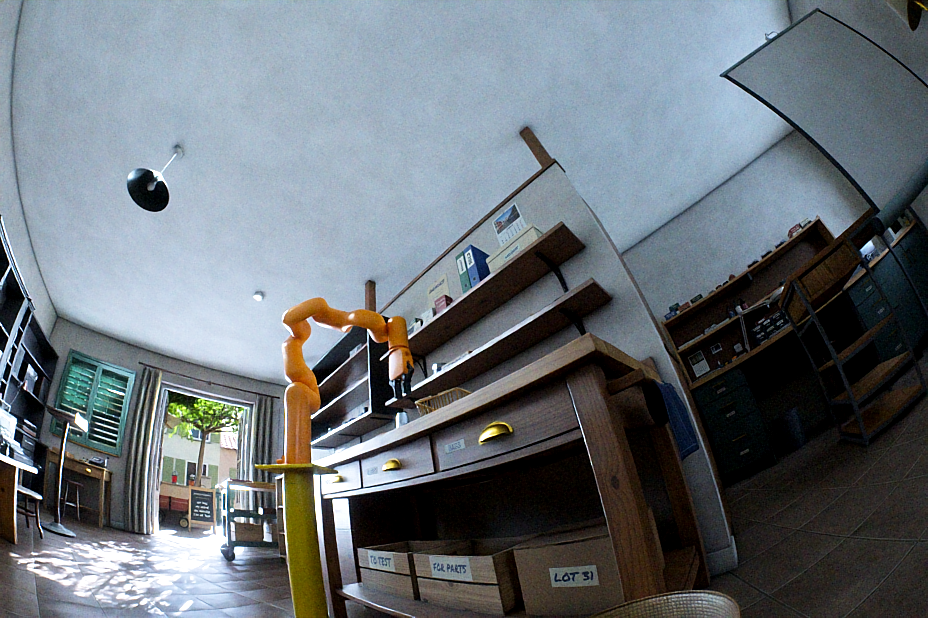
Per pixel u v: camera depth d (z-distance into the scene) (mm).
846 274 851
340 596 1000
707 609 225
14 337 980
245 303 2972
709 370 2396
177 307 2750
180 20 869
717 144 2226
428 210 2517
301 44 1289
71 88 706
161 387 3273
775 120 1930
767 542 586
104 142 1161
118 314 2539
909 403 414
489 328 1721
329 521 1197
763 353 1859
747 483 1397
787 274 1993
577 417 581
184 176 1683
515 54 1578
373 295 3012
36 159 820
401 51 1472
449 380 1659
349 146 1918
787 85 733
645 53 1564
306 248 2574
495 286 1555
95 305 2288
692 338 2602
